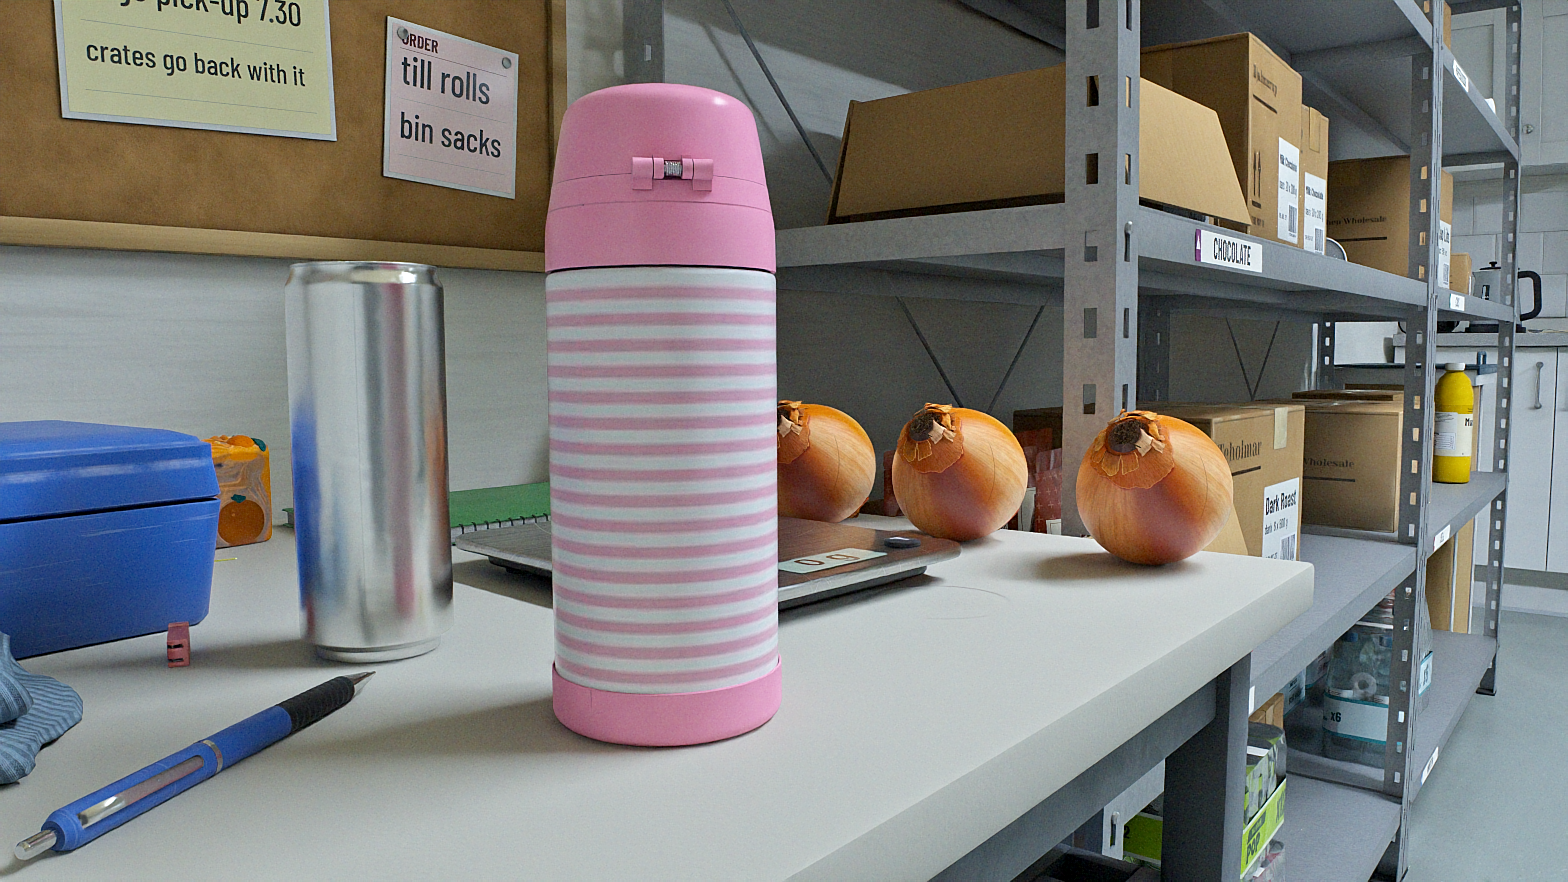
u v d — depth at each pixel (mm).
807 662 398
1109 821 737
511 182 881
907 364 1365
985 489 610
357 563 388
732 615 315
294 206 746
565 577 319
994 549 619
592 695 313
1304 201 1361
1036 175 787
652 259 299
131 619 427
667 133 300
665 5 1020
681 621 308
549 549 528
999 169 810
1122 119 695
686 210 300
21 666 370
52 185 630
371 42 783
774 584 333
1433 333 1636
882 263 1179
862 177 898
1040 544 633
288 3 732
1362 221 2015
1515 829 1867
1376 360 3491
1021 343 1593
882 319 1318
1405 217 1966
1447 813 1944
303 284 383
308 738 319
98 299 664
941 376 1428
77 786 280
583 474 310
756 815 266
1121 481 539
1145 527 541
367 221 789
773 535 331
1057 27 1582
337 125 767
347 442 384
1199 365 2183
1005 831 376
